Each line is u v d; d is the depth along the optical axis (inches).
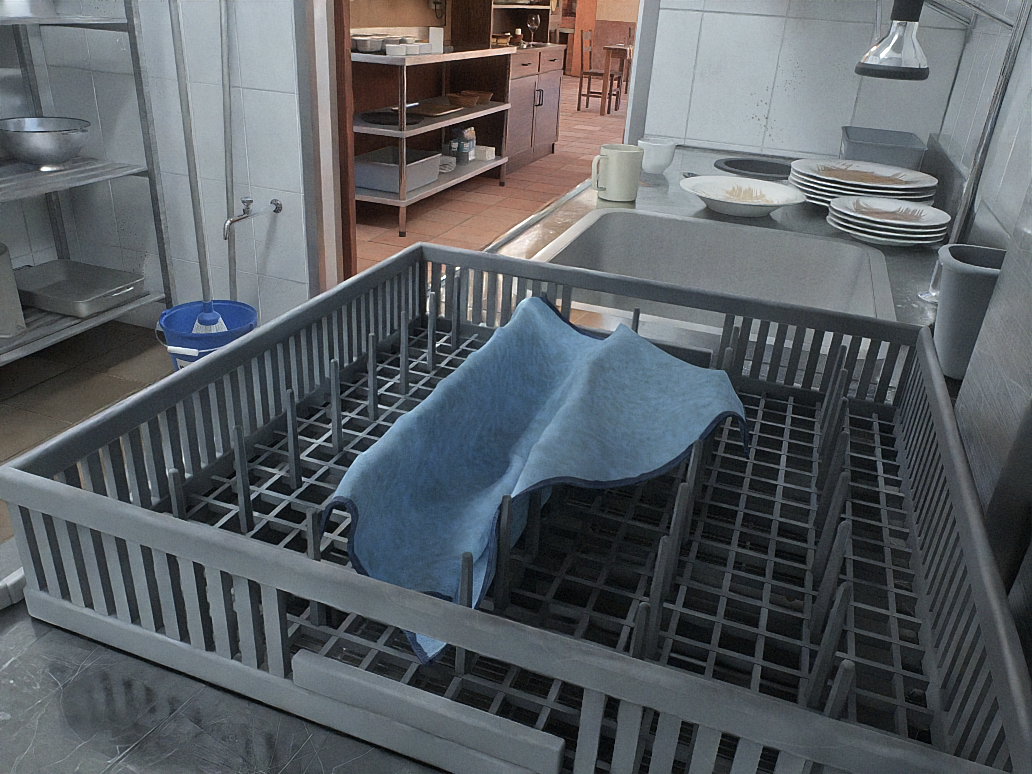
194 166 90.98
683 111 82.51
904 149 66.47
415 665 17.06
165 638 16.75
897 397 28.75
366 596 14.07
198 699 16.43
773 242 53.87
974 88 62.94
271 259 107.92
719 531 22.36
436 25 211.50
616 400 23.12
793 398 30.05
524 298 32.32
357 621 18.41
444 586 18.62
